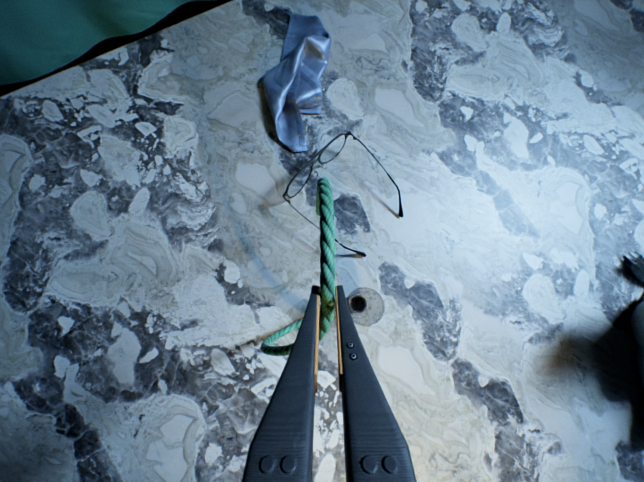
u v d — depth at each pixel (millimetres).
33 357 367
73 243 392
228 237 405
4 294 377
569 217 438
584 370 403
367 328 396
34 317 374
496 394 392
